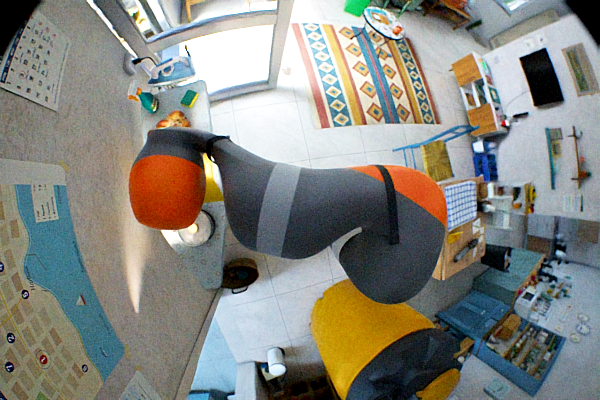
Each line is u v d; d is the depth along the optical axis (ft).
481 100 5.761
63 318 0.735
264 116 5.254
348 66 5.485
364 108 5.834
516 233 9.534
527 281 6.144
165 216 0.722
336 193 0.750
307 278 6.255
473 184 4.131
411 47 5.845
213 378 6.084
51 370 0.441
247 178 0.728
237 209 0.729
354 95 5.695
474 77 5.246
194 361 2.529
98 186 1.454
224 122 5.034
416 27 5.751
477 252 4.762
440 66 6.298
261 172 0.747
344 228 0.806
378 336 3.674
